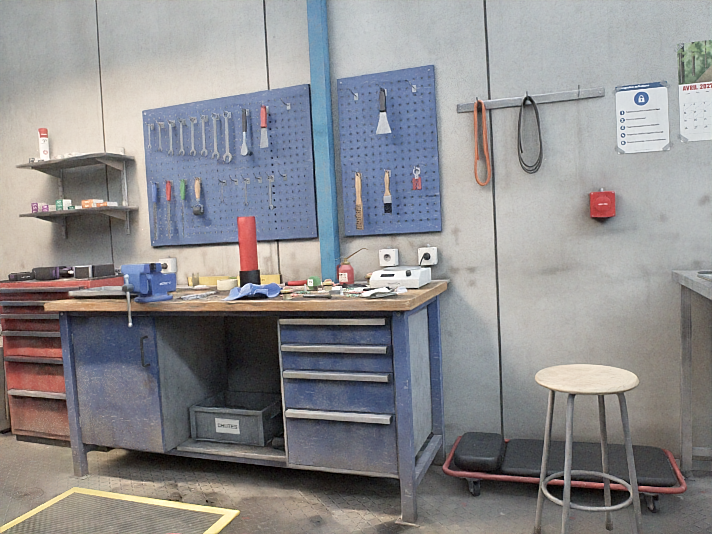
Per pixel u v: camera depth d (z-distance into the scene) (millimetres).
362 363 2236
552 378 1878
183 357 2762
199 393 2873
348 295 2252
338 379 2244
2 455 3116
